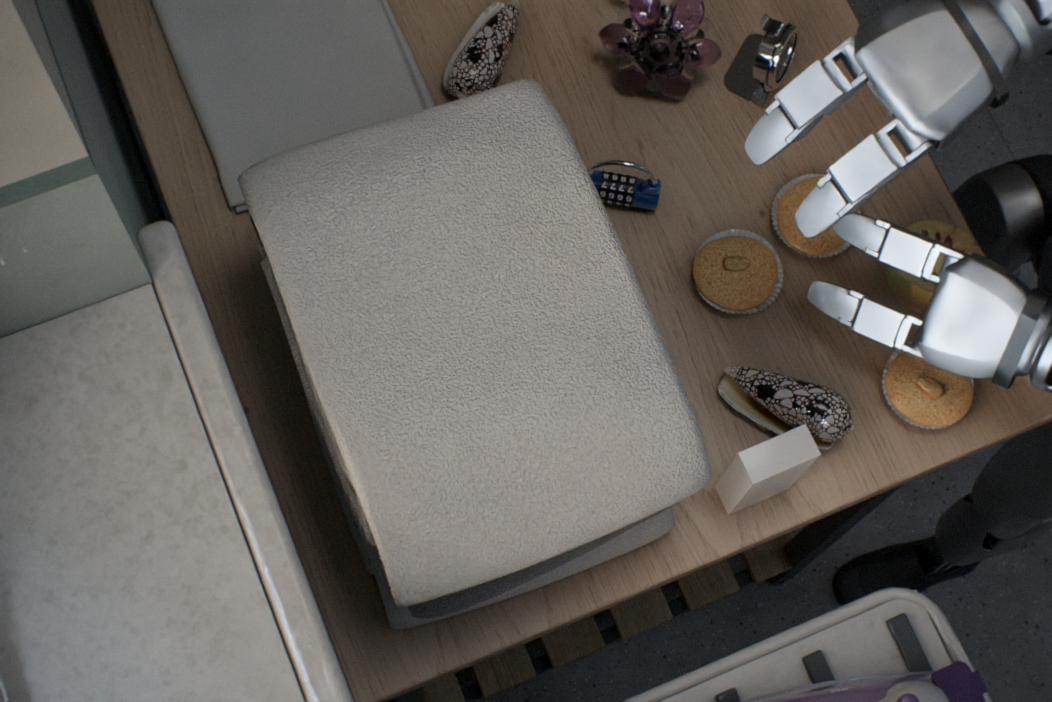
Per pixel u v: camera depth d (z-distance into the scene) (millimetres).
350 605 1143
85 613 905
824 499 1187
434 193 1035
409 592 976
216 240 1226
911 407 1198
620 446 983
